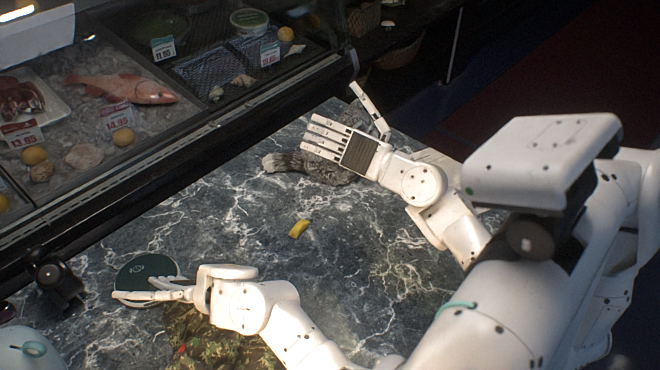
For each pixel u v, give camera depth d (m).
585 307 0.574
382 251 1.235
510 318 0.436
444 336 0.439
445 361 0.428
